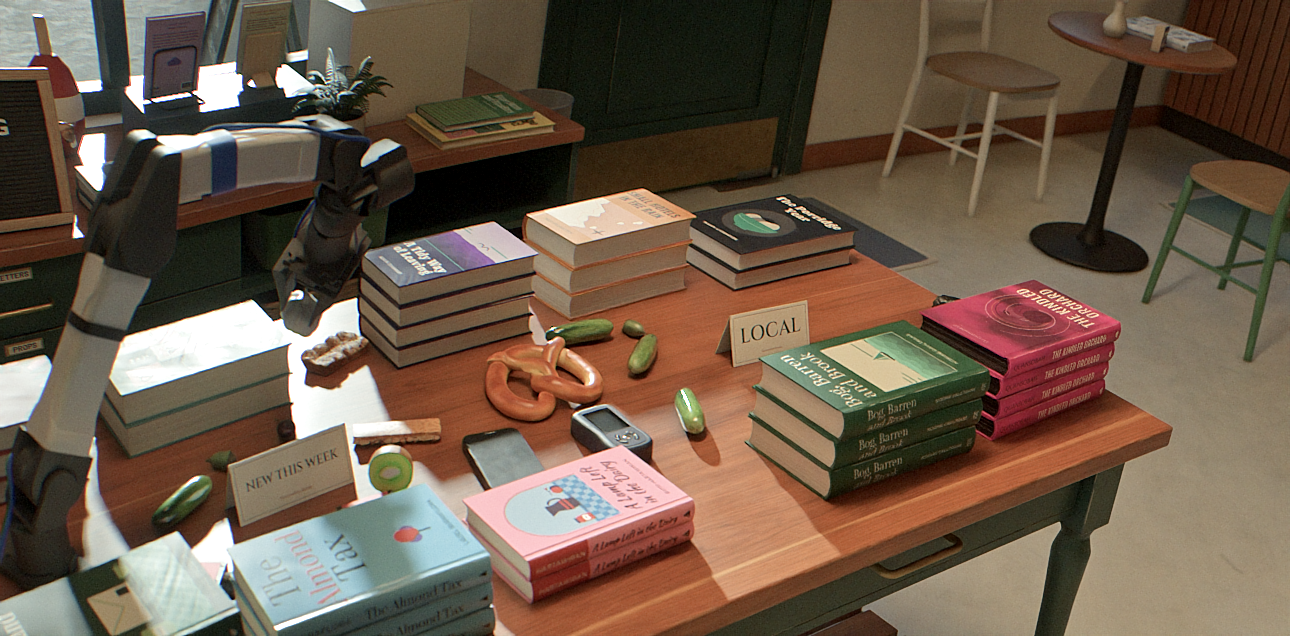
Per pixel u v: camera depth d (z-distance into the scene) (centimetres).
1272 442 390.3
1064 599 220.1
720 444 175.0
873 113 490.3
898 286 225.9
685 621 146.0
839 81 468.5
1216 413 396.3
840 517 168.4
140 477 139.4
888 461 175.2
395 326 168.3
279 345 153.3
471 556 130.1
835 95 470.9
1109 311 436.7
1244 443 385.5
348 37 278.4
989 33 487.6
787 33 438.0
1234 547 340.1
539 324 189.6
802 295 215.3
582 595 144.7
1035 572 311.2
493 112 304.9
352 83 284.9
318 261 142.7
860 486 173.7
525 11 353.9
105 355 116.7
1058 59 552.0
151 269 115.4
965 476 182.8
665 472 167.1
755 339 193.4
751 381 189.8
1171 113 620.2
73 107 245.7
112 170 113.2
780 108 454.8
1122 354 413.0
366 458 154.1
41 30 236.7
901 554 182.0
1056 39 544.1
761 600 154.4
